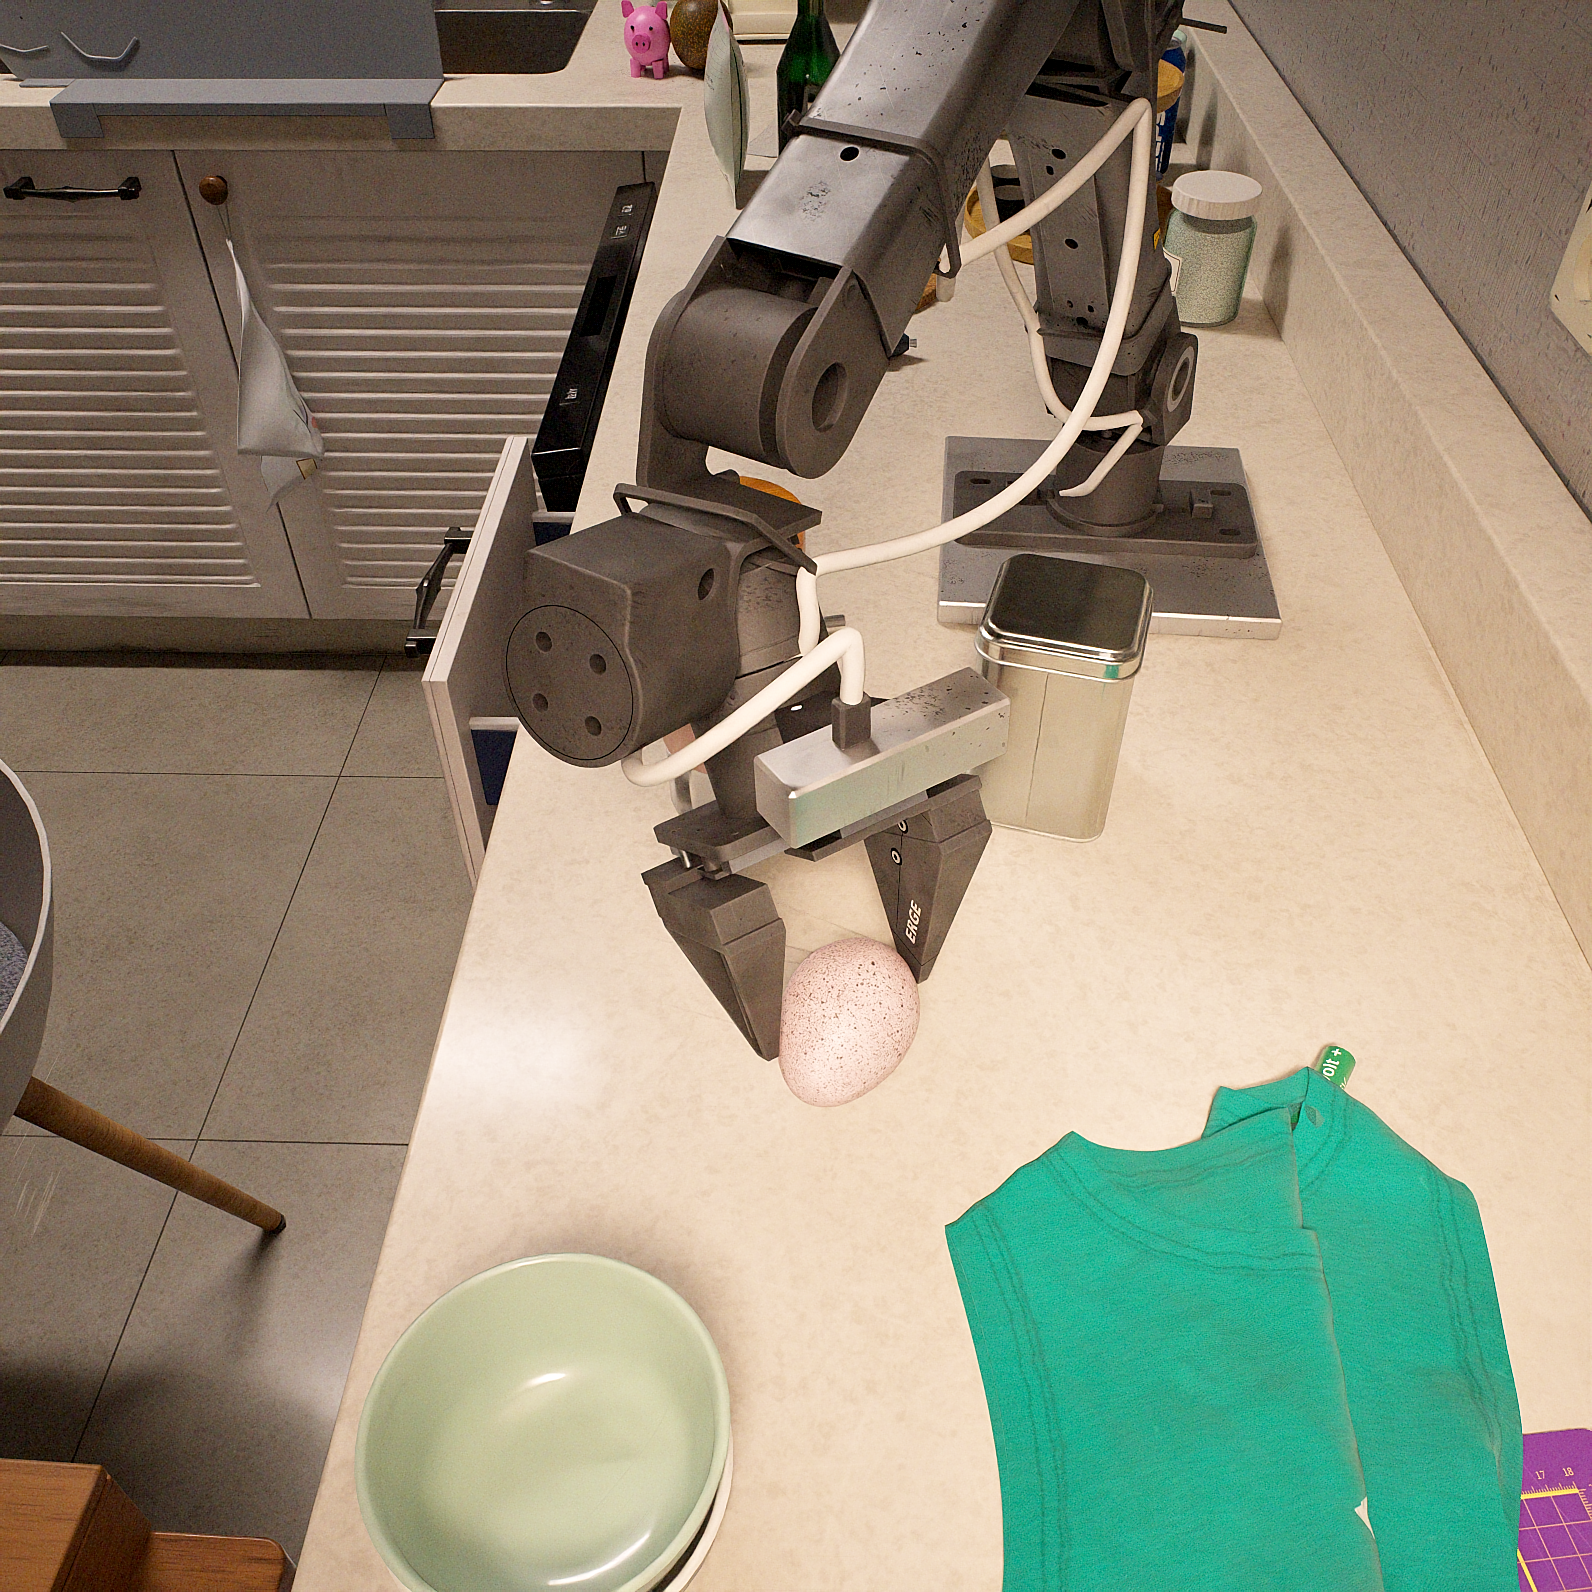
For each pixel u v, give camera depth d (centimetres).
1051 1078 62.1
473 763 98.7
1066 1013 64.7
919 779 48.0
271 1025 168.4
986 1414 51.4
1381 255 103.7
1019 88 52.0
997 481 93.4
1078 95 64.0
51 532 201.3
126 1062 164.7
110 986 173.0
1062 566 69.3
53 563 204.8
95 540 202.1
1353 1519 46.5
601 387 124.4
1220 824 73.5
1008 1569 47.2
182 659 220.4
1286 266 112.7
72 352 182.0
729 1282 55.2
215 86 161.6
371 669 218.1
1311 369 106.3
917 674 82.8
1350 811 74.1
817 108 50.6
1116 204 67.0
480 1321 46.5
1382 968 66.4
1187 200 109.7
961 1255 55.7
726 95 128.1
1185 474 95.7
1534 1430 50.8
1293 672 82.7
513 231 169.6
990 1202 57.5
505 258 172.0
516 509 110.7
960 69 49.4
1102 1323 53.6
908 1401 51.8
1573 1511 48.6
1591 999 65.0
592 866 71.7
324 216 169.0
